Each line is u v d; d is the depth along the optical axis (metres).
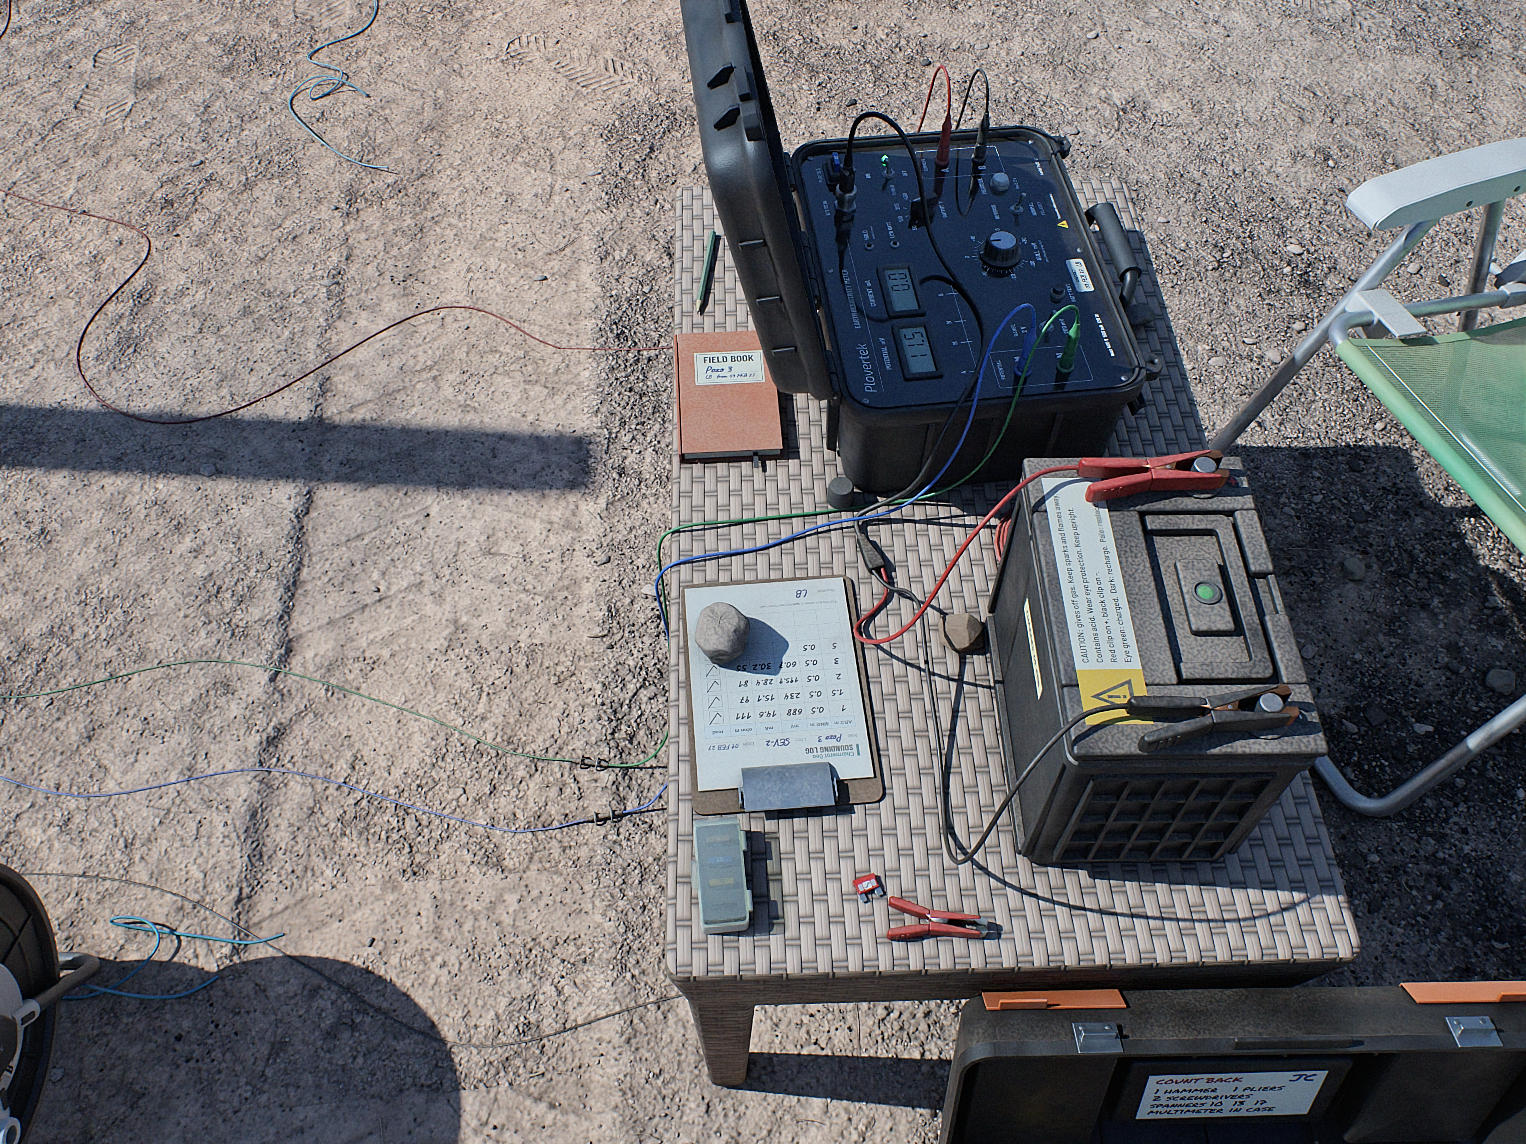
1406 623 1.705
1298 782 1.072
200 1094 1.355
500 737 1.602
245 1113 1.344
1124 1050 0.963
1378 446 1.886
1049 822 0.956
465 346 1.999
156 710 1.623
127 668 1.659
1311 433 1.900
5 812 1.541
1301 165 2.266
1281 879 1.023
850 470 1.230
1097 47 2.474
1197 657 0.902
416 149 2.284
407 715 1.620
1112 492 0.956
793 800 1.044
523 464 1.860
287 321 2.030
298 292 2.069
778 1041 1.389
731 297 1.410
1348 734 1.608
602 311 2.045
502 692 1.640
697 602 1.168
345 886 1.489
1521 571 1.755
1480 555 1.771
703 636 1.107
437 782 1.566
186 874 1.497
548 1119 1.341
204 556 1.763
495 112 2.348
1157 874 1.025
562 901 1.479
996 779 1.073
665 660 1.668
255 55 2.450
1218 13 2.543
